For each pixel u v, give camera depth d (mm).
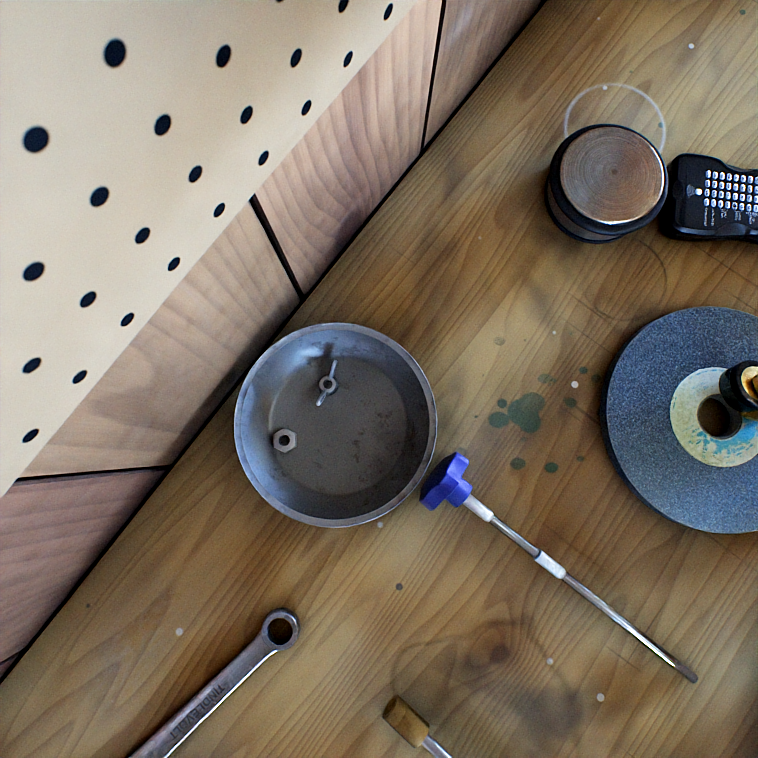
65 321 155
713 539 407
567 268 437
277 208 290
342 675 393
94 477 310
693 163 427
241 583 403
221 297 301
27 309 139
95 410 259
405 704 376
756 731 388
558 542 406
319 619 399
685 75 462
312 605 400
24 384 157
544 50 465
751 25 468
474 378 424
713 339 415
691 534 407
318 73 186
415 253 439
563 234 441
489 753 386
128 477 356
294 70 172
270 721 389
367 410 418
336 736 387
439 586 402
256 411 401
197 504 411
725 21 469
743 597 401
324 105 204
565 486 412
